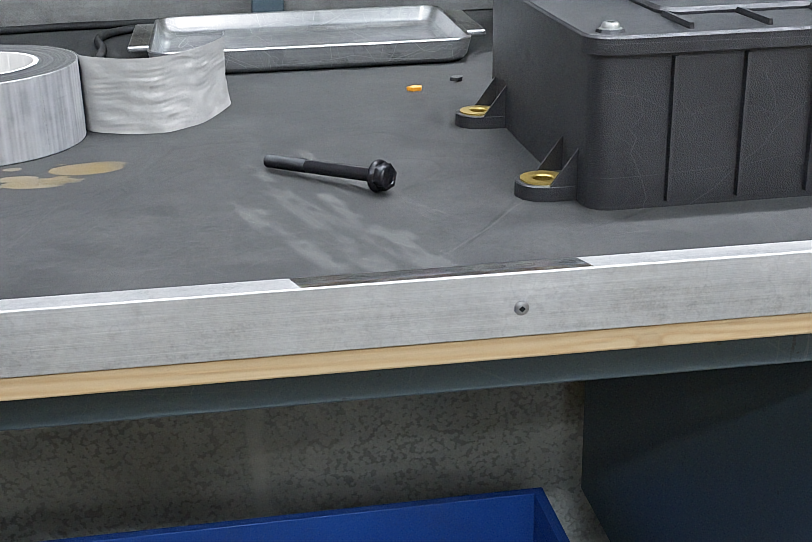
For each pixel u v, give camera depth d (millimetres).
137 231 587
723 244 553
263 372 525
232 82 896
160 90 754
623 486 1145
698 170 601
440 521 1267
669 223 581
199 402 587
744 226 575
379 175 623
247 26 1067
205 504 1365
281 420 1341
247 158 704
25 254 560
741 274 540
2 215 615
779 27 579
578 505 1440
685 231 570
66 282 526
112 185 659
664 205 605
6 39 1083
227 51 909
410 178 659
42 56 755
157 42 984
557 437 1401
